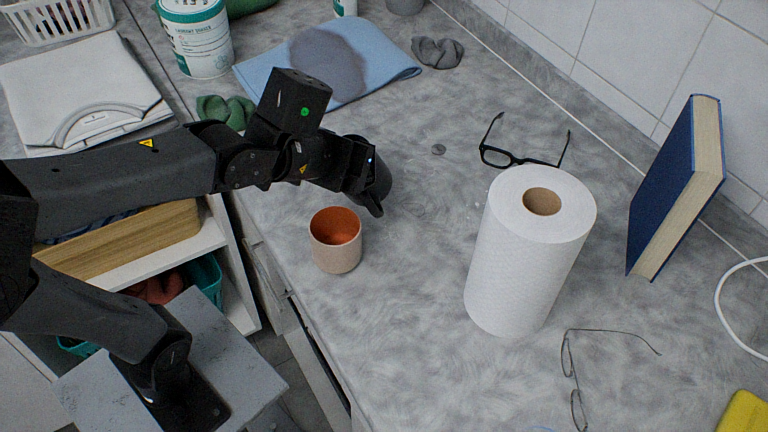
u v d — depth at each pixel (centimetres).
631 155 102.2
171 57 122.2
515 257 66.5
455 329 81.6
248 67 115.9
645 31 91.1
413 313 83.1
